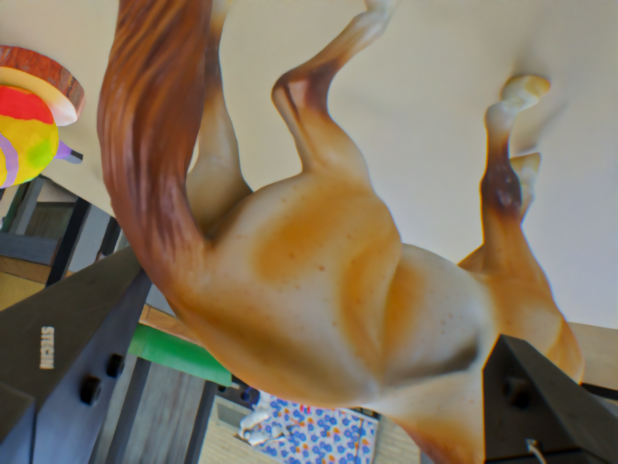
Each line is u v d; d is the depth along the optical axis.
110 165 0.099
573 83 0.150
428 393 0.114
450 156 0.209
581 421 0.082
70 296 0.103
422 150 0.212
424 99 0.180
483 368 0.110
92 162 0.385
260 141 0.255
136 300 0.122
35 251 0.651
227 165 0.132
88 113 0.297
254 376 0.108
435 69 0.164
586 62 0.141
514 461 0.091
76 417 0.094
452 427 0.119
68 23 0.213
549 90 0.156
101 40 0.217
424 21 0.147
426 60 0.162
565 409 0.085
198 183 0.128
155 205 0.097
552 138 0.176
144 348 0.702
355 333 0.095
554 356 0.123
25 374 0.079
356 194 0.110
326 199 0.107
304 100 0.118
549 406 0.085
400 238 0.108
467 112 0.179
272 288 0.095
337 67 0.121
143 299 0.131
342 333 0.094
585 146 0.174
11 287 0.654
